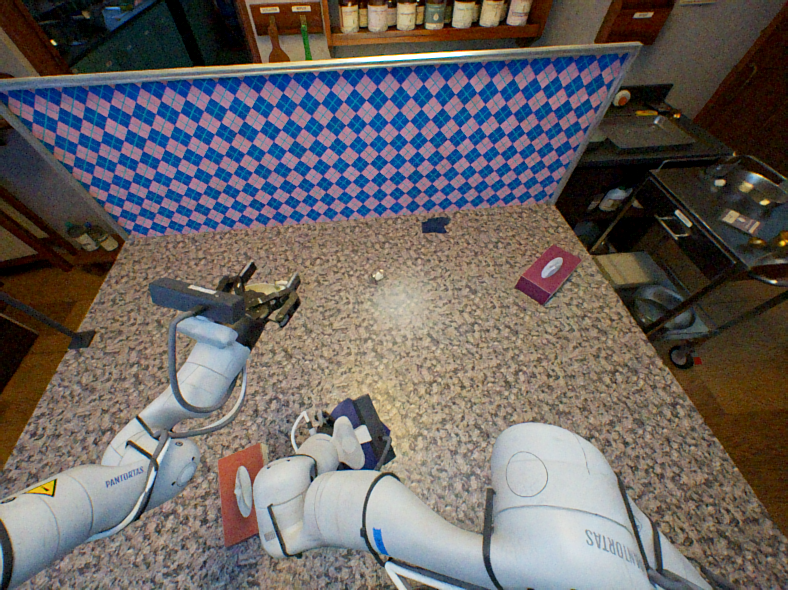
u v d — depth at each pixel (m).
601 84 0.995
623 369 0.921
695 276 2.009
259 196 1.196
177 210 1.208
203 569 0.671
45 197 1.869
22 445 0.824
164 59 3.313
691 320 1.437
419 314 1.047
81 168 1.033
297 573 0.664
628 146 1.386
